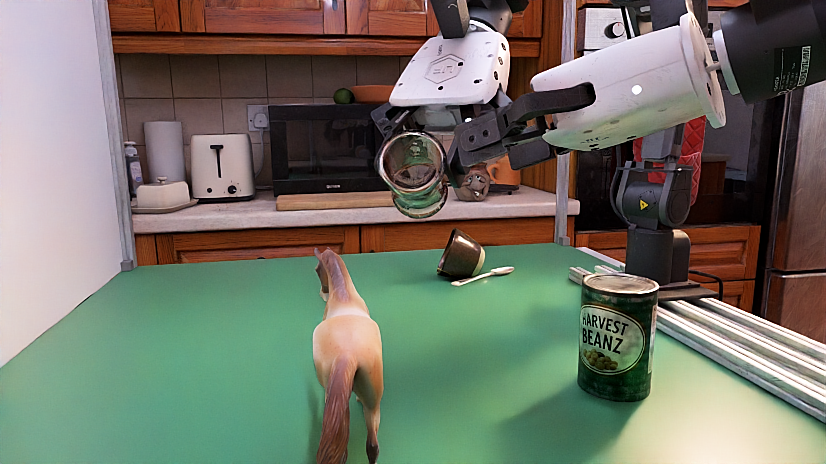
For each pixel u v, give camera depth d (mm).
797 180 1556
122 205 1054
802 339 634
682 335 678
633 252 814
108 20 998
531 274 994
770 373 548
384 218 1420
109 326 760
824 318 1664
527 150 471
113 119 1019
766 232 1661
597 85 347
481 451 458
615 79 341
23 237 700
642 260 805
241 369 619
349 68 1921
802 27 299
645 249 800
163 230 1329
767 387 552
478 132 402
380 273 1015
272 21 1551
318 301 857
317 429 494
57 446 473
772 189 1632
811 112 1522
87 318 793
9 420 516
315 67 1900
